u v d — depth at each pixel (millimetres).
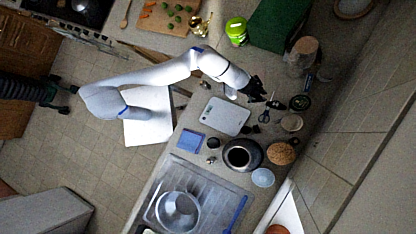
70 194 2354
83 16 1302
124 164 2230
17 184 2832
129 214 2166
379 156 289
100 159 2351
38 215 1899
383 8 759
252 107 901
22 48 2315
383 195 238
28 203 1994
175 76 507
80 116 2503
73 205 2198
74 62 2600
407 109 282
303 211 433
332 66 753
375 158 291
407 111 282
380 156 287
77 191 2441
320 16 831
